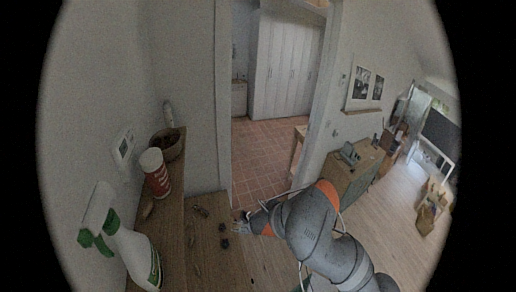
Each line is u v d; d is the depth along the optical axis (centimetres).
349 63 108.2
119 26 27.5
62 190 9.8
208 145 93.2
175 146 52.2
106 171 23.1
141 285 17.0
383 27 105.0
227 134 93.6
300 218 32.9
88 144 17.6
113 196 15.8
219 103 82.4
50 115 8.3
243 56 345.8
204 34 63.9
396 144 214.6
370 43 107.7
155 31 53.7
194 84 73.2
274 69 326.5
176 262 27.4
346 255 27.4
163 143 60.1
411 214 150.2
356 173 127.1
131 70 38.3
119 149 27.1
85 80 16.5
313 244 29.3
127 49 34.2
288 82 356.1
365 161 143.1
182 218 37.4
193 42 63.6
